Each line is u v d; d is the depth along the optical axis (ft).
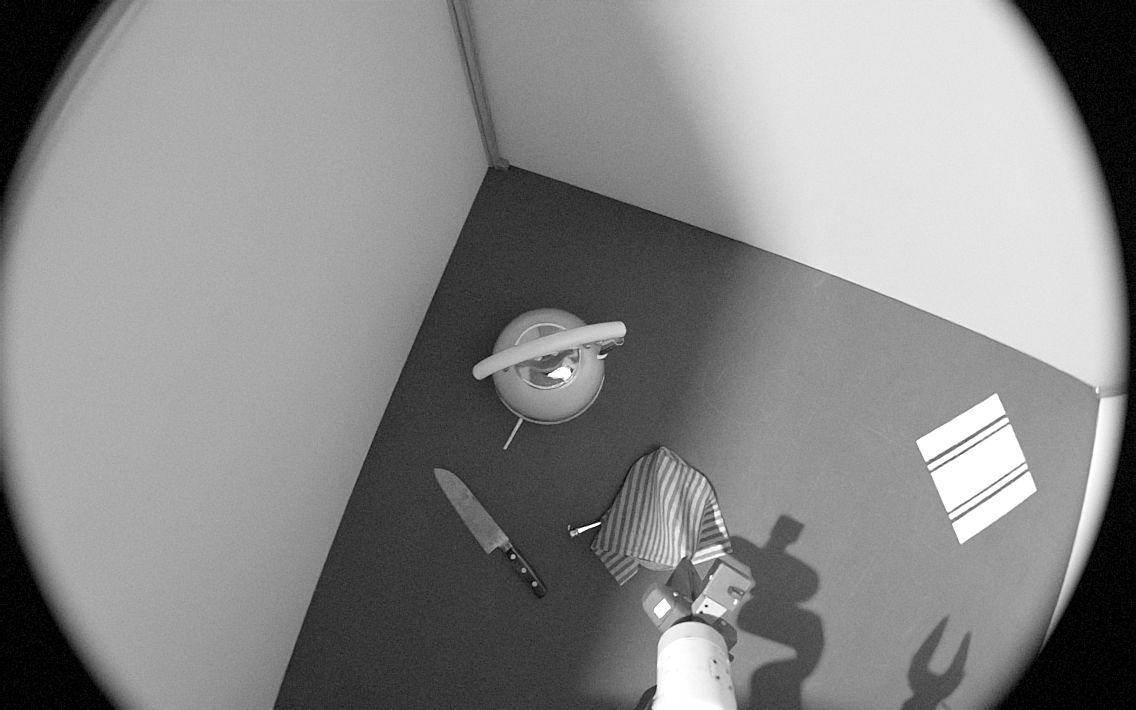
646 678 2.742
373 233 2.147
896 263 2.756
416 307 2.954
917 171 2.016
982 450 2.955
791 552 2.865
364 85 1.685
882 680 2.709
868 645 2.753
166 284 1.169
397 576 2.857
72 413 0.993
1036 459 2.940
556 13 1.945
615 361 3.084
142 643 1.412
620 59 2.078
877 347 3.090
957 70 1.479
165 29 0.898
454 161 2.734
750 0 1.578
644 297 3.158
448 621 2.809
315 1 1.293
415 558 2.876
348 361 2.337
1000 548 2.839
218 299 1.374
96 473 1.105
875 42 1.531
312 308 1.885
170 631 1.561
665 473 2.753
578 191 3.295
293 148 1.460
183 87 1.009
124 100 0.878
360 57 1.599
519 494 2.941
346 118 1.661
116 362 1.086
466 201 3.153
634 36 1.926
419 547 2.887
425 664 2.762
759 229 2.997
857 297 3.151
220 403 1.529
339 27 1.437
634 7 1.786
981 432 2.976
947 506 2.894
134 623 1.358
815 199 2.506
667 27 1.824
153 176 1.023
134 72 0.873
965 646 2.728
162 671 1.548
